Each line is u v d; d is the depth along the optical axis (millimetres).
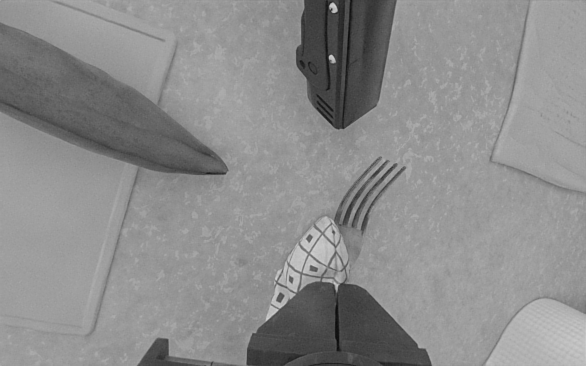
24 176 204
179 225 241
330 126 266
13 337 216
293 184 264
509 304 370
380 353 169
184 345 256
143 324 243
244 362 274
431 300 329
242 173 250
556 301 383
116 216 225
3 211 202
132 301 238
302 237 259
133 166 224
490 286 355
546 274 384
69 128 179
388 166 289
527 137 330
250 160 250
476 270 343
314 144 264
